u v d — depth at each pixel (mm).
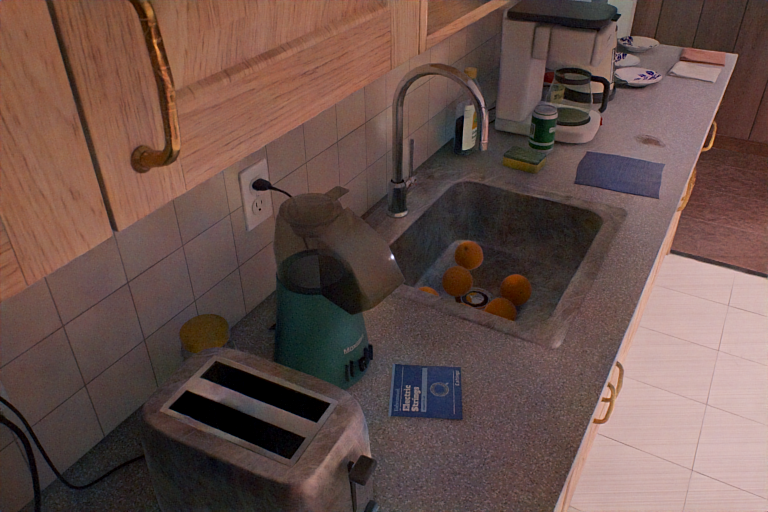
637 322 2194
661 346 2441
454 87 1748
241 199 1090
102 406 944
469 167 1679
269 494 685
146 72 457
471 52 1783
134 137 464
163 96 422
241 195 1085
